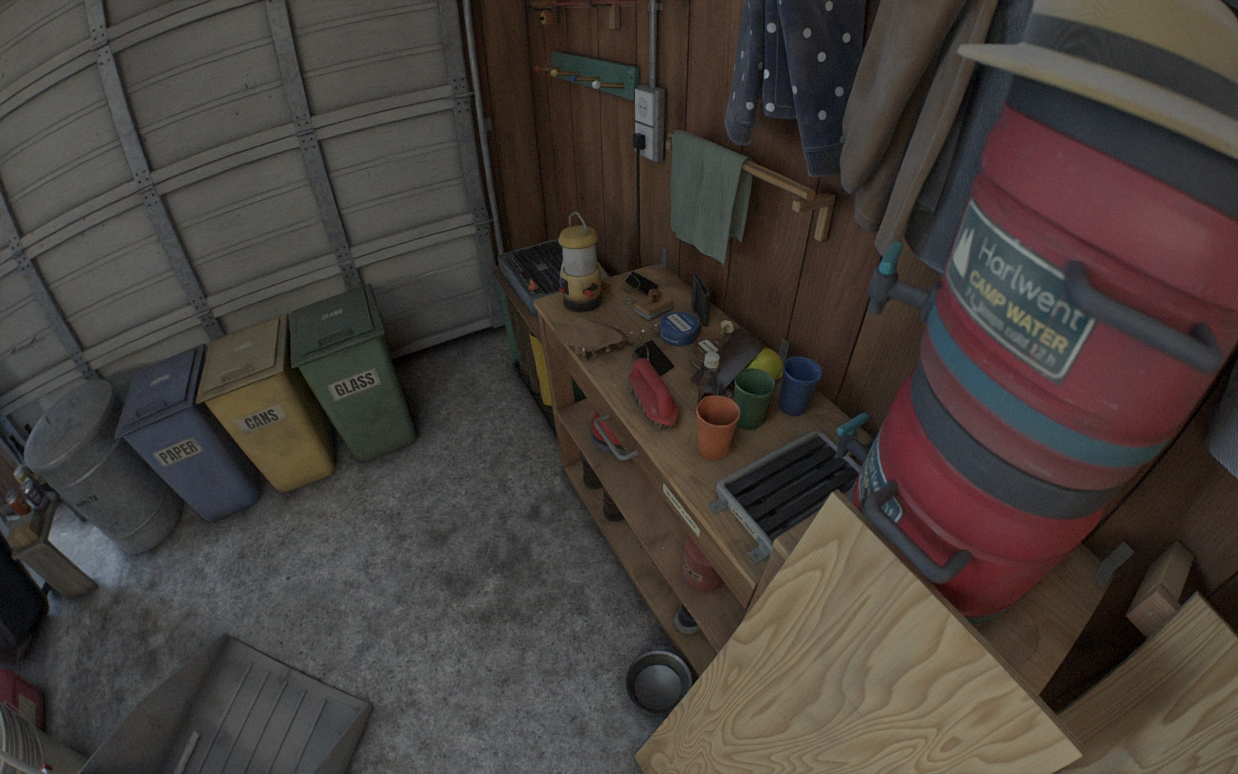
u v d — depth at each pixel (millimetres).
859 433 955
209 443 1370
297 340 1482
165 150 1244
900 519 475
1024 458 339
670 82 1113
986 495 381
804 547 575
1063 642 480
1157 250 208
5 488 1322
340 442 1854
